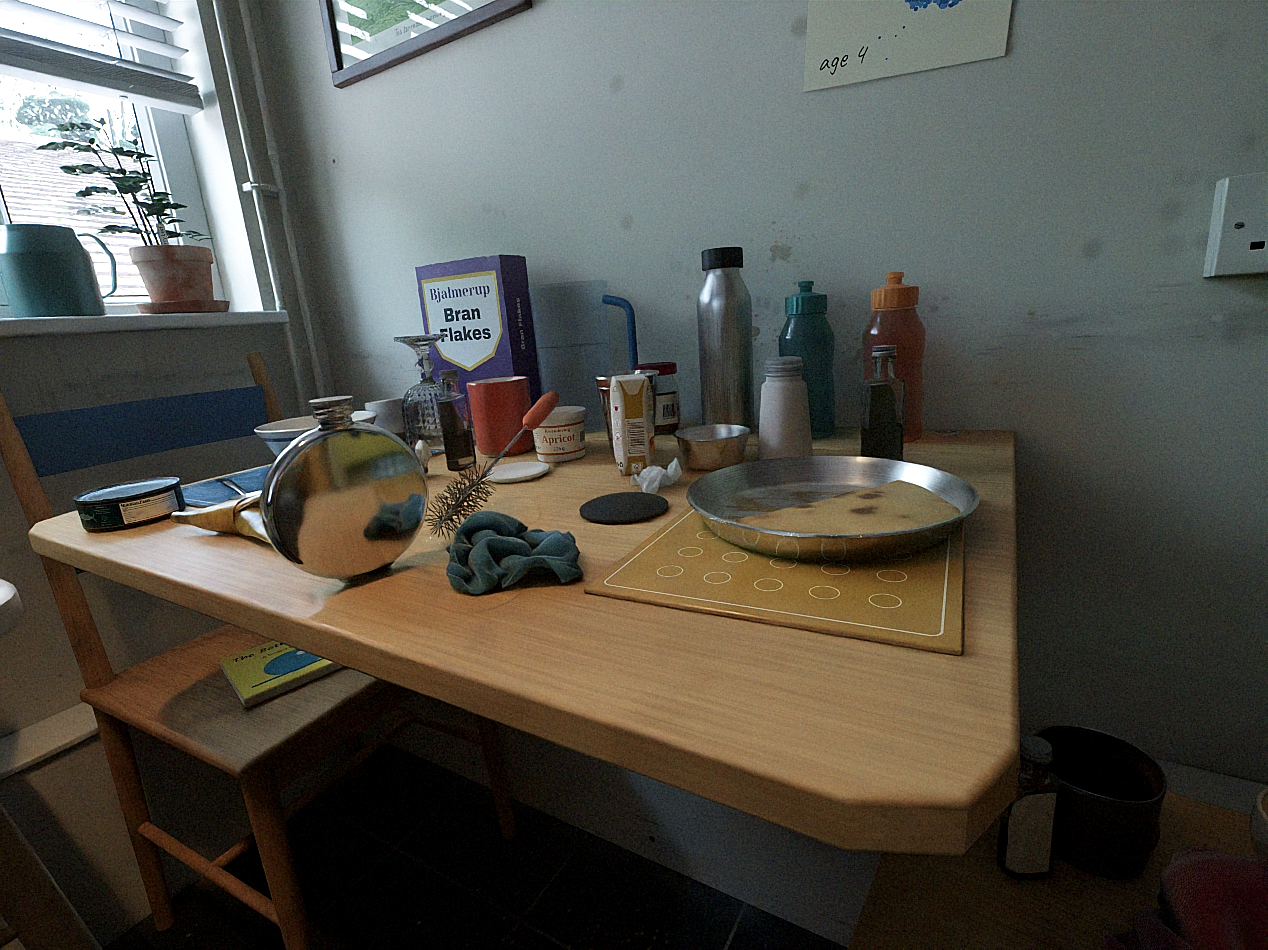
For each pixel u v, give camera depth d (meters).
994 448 0.637
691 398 0.920
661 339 0.921
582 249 0.952
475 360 0.998
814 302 0.711
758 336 0.844
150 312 1.049
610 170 0.895
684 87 0.812
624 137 0.872
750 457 0.681
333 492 0.396
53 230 0.919
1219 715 0.682
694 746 0.237
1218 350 0.608
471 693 0.300
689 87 0.808
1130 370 0.647
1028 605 0.753
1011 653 0.279
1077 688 0.748
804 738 0.235
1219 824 0.521
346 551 0.407
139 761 1.001
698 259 0.860
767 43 0.748
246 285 1.235
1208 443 0.630
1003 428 0.720
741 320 0.760
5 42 0.912
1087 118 0.616
